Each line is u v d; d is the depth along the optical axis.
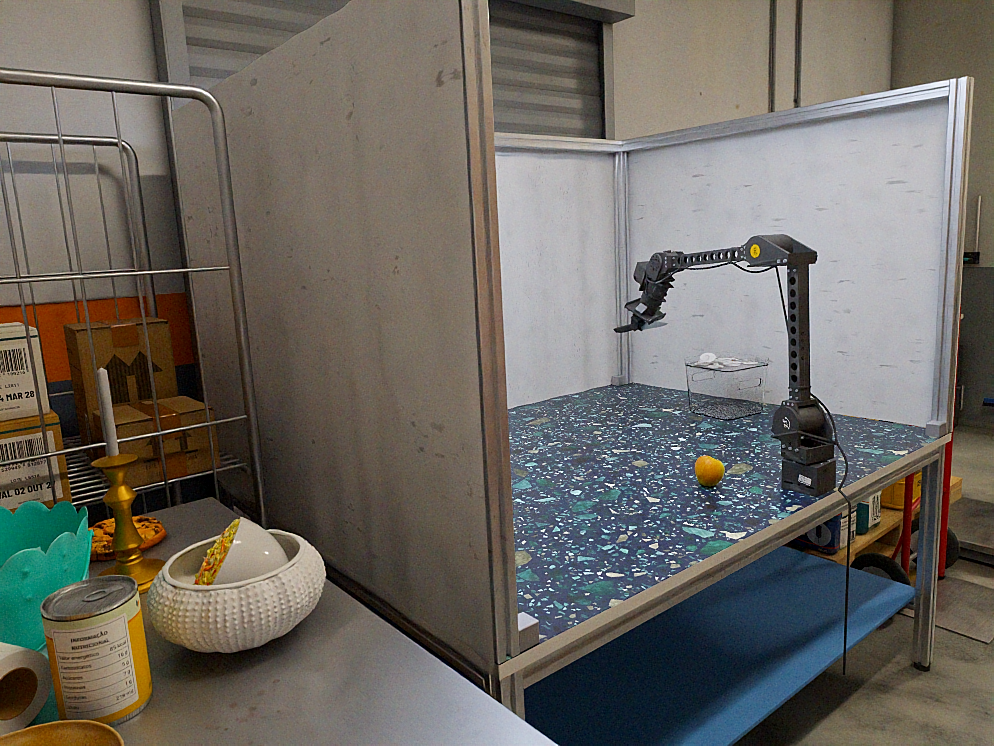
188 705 0.646
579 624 1.100
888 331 2.092
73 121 1.793
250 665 0.704
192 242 1.771
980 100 4.240
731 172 2.402
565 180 2.594
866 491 1.720
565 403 2.574
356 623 0.773
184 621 0.678
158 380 1.544
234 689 0.667
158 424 1.307
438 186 0.936
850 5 4.176
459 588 1.049
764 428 2.121
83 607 0.617
